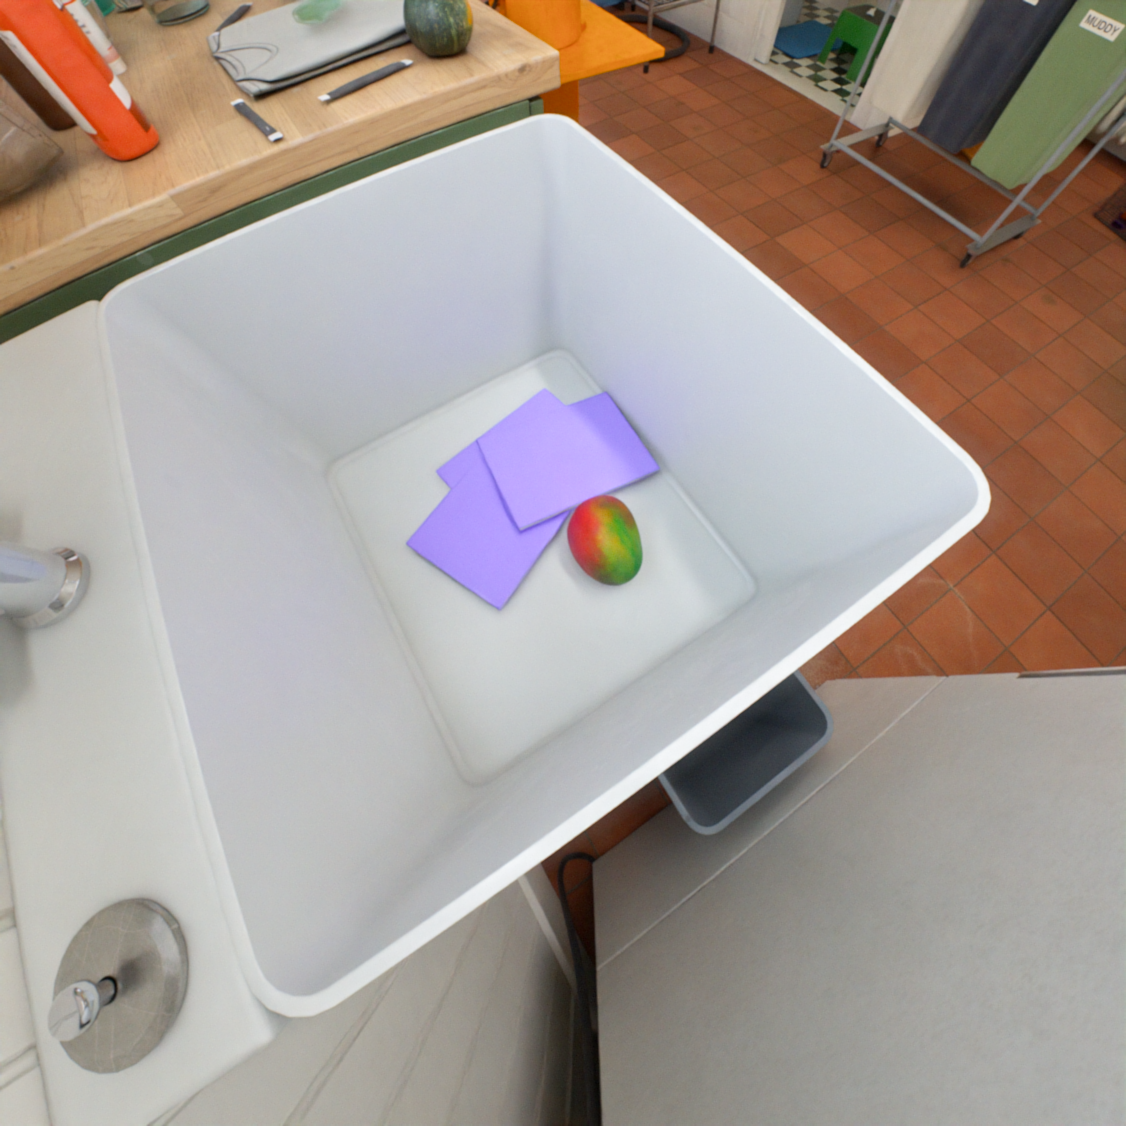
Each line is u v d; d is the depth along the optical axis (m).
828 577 0.345
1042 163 1.281
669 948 0.496
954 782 0.448
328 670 0.354
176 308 0.374
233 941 0.177
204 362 0.421
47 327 0.325
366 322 0.488
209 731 0.220
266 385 0.479
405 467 0.622
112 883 0.185
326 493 0.583
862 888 0.401
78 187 0.344
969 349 1.410
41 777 0.202
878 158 1.844
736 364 0.386
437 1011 0.409
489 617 0.538
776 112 2.002
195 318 0.389
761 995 0.362
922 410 1.319
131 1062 0.157
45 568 0.223
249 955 0.175
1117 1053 0.191
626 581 0.491
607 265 0.480
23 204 0.340
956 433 1.285
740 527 0.516
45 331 0.323
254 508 0.389
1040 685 0.494
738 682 0.230
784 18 2.354
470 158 0.412
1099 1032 0.203
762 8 2.002
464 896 0.183
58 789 0.200
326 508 0.552
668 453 0.579
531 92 0.422
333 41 0.400
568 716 0.493
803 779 0.665
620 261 0.456
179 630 0.238
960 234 1.639
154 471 0.290
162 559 0.255
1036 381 1.356
